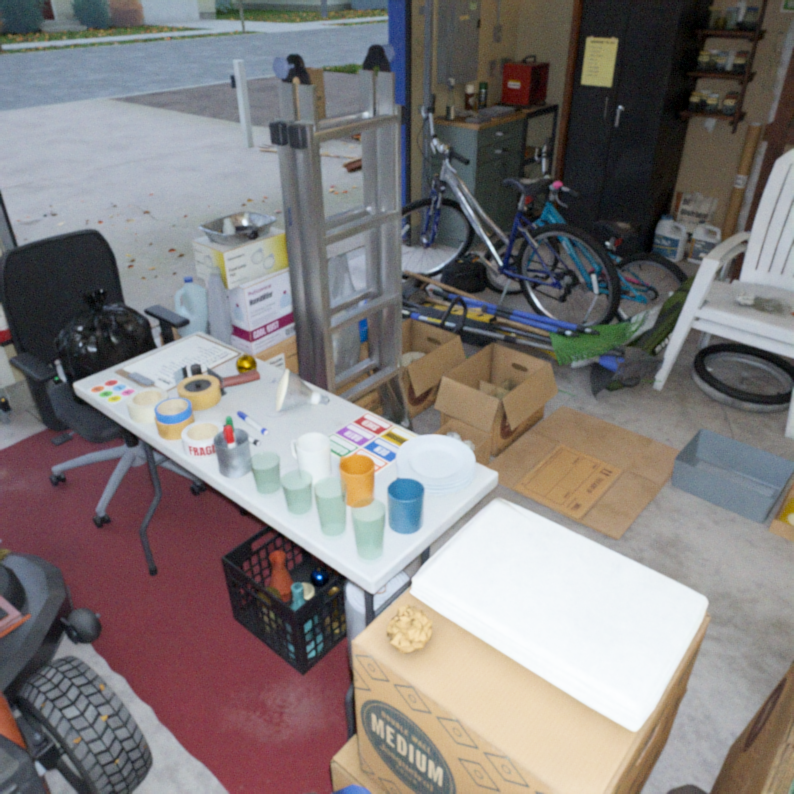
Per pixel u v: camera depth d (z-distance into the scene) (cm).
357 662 119.0
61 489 276.9
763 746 136.8
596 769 97.5
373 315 256.4
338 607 204.3
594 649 110.3
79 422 240.6
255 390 199.1
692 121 474.1
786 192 318.9
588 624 114.6
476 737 103.0
